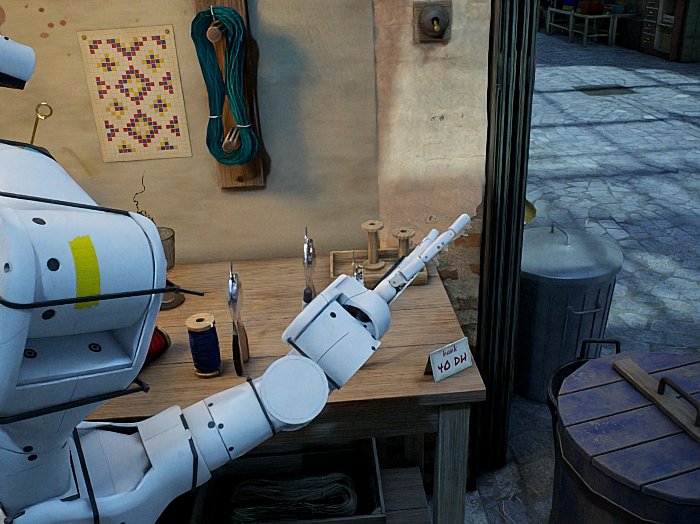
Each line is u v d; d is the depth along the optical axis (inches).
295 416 28.43
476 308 63.79
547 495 73.30
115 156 54.62
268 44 51.60
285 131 54.73
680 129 209.87
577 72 308.36
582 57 347.03
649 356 53.14
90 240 20.02
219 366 43.34
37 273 18.42
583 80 289.50
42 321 19.08
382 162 56.54
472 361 43.10
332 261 55.33
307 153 55.68
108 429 28.72
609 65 321.65
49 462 22.79
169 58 51.49
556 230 87.65
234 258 59.48
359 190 57.43
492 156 57.02
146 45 50.95
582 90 269.92
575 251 81.39
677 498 39.62
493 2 52.04
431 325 47.45
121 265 20.62
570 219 145.40
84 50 50.78
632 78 289.52
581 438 44.80
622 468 42.00
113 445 27.28
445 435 42.76
